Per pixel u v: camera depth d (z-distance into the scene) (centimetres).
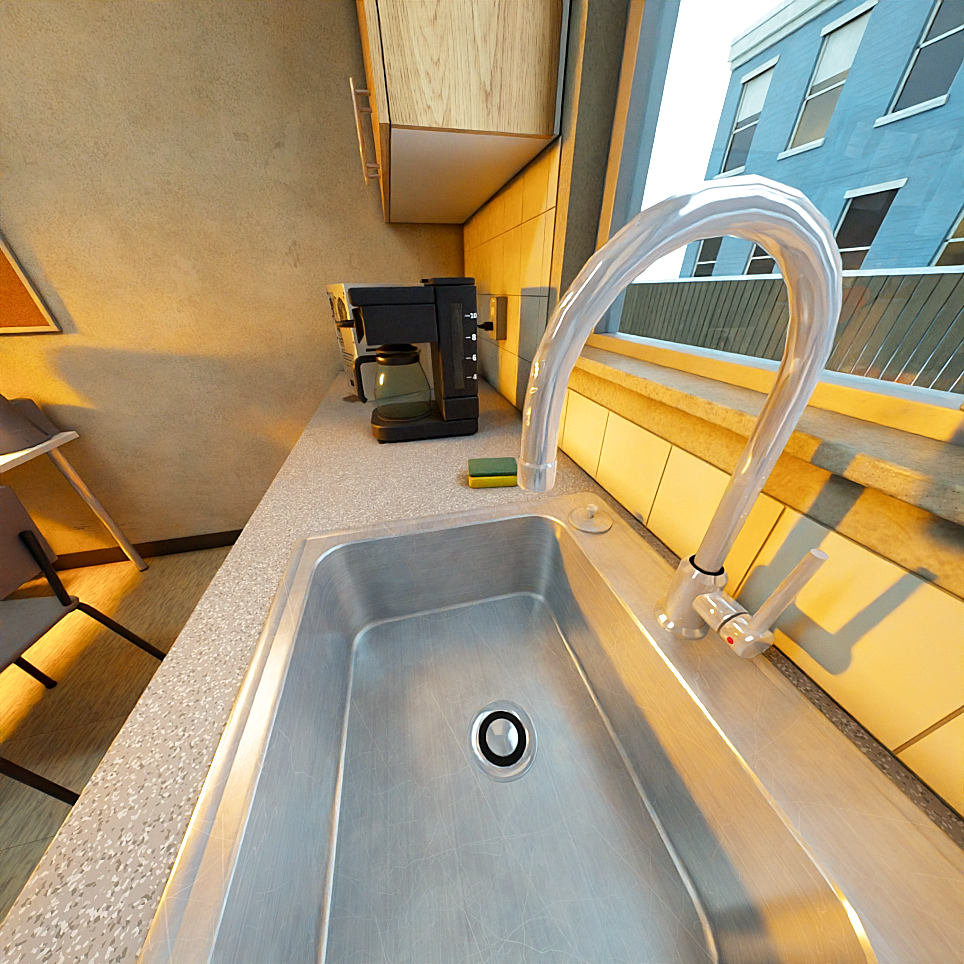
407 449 77.1
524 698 45.8
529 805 36.3
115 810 23.8
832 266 17.7
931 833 21.8
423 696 46.3
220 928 19.4
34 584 165.1
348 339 104.2
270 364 147.0
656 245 15.2
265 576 43.3
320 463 71.6
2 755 103.5
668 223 14.9
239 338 139.6
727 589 38.1
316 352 148.7
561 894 31.0
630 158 54.9
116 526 158.6
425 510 55.6
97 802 24.2
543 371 17.4
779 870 23.3
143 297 126.1
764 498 32.6
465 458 72.5
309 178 119.8
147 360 136.3
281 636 35.4
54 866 21.5
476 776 38.6
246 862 22.4
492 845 33.8
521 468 20.8
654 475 47.1
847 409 30.7
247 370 146.2
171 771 25.7
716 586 30.7
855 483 26.0
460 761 39.8
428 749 40.9
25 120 99.7
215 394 148.1
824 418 30.0
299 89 108.7
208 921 19.4
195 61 101.2
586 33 49.4
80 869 21.4
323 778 35.4
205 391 146.7
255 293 133.1
